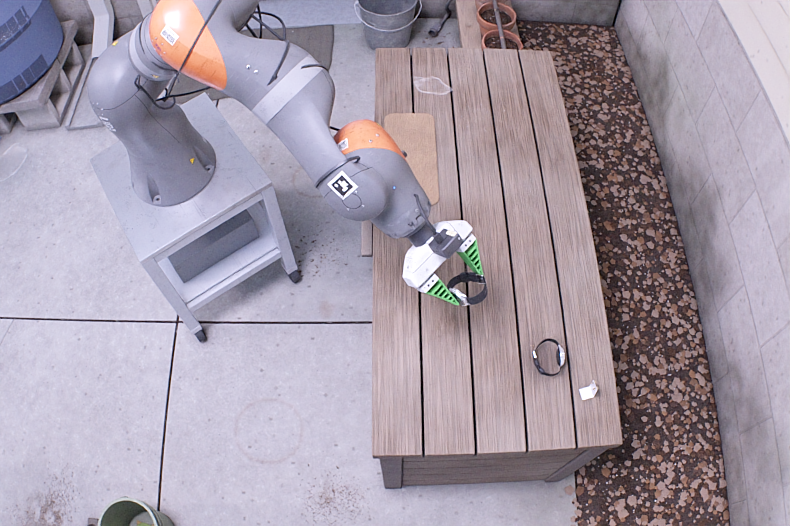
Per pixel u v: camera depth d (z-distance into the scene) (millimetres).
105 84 1180
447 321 1352
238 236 1771
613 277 2011
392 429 1241
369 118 2343
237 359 1892
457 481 1634
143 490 1688
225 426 1789
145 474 1712
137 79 1202
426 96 1664
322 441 1770
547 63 1731
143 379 1857
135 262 2059
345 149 1008
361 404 1823
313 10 2664
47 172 2265
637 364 1862
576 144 2276
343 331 1934
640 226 2103
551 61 1735
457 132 1602
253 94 950
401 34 2428
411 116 1625
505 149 1574
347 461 1741
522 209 1487
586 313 1355
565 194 1507
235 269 1791
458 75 1703
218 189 1548
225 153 1604
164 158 1420
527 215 1479
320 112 958
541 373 1281
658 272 2018
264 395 1837
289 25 2621
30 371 1862
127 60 1185
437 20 2622
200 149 1515
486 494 1689
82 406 1809
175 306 1692
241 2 926
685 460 1706
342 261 2051
